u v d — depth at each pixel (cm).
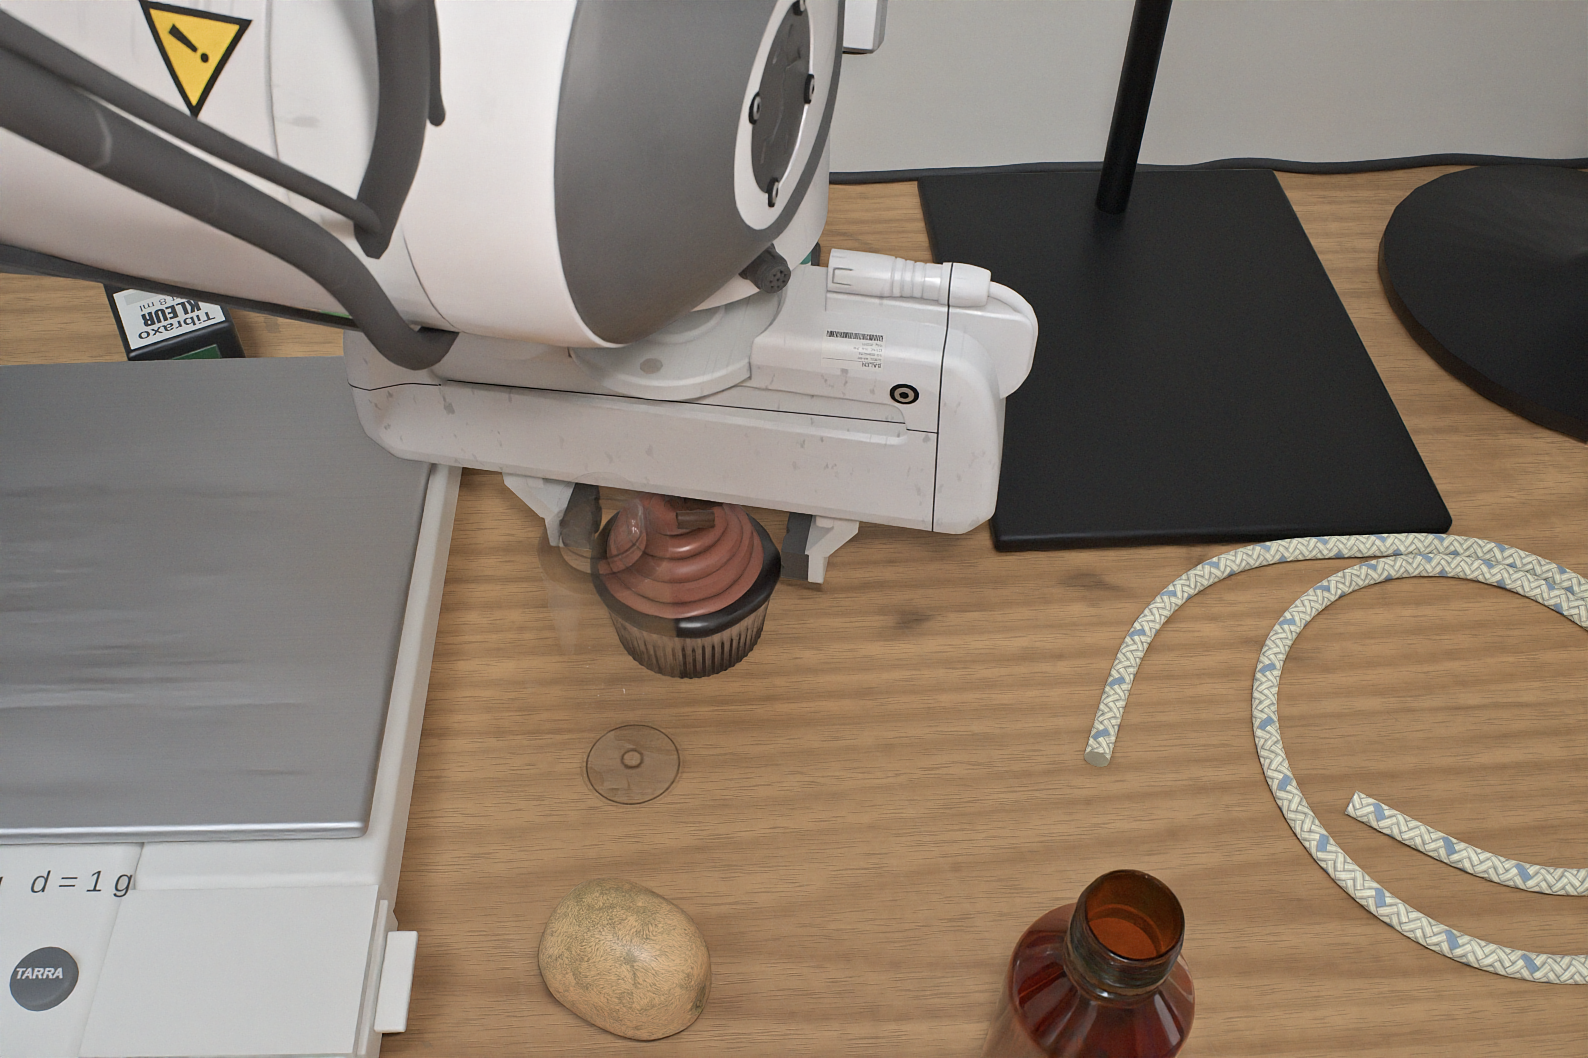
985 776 46.4
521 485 45.8
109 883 40.1
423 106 18.4
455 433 43.2
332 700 43.4
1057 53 65.9
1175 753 47.1
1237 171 68.4
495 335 24.1
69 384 53.1
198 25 20.0
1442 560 51.8
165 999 37.8
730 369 38.4
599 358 38.5
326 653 44.6
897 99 67.3
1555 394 57.2
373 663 44.4
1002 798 45.9
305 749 42.2
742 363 38.5
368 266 22.1
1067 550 53.2
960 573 52.4
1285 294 61.9
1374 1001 41.2
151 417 51.9
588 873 43.9
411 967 39.6
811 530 46.6
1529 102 69.2
